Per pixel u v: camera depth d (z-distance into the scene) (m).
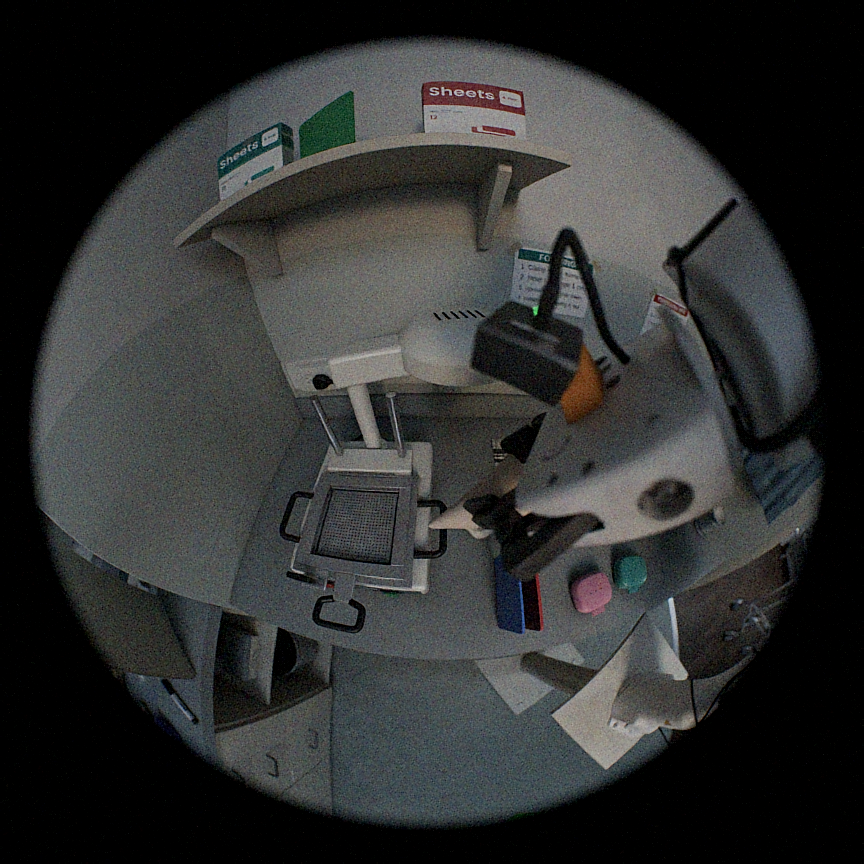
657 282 0.289
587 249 0.294
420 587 0.259
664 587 0.247
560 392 0.078
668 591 0.236
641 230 0.216
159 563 0.153
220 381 0.334
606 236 0.259
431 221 0.301
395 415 0.308
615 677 0.190
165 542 0.179
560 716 0.163
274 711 0.224
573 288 0.362
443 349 0.237
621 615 0.243
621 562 0.298
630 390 0.064
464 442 0.571
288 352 0.509
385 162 0.143
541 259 0.331
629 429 0.057
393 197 0.264
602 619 0.251
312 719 0.324
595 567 0.327
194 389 0.270
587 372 0.077
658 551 0.308
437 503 0.328
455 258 0.354
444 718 0.499
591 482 0.064
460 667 0.705
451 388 0.588
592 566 0.329
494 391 0.587
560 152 0.089
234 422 0.382
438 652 0.259
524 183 0.196
